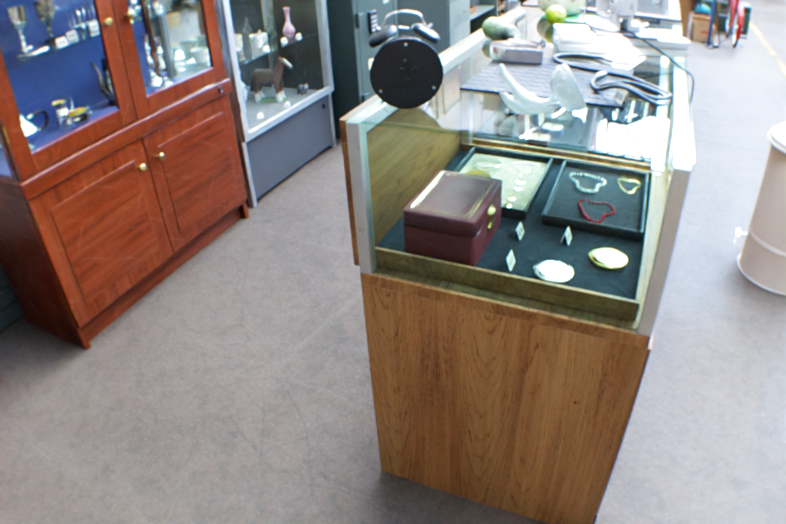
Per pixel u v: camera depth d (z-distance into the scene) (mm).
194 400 1664
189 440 1533
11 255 1775
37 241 1625
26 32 1742
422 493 1372
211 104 2198
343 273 2196
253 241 2429
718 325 1822
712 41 5542
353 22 2927
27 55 1517
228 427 1573
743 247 2084
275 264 2271
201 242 2386
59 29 1866
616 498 1314
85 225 1750
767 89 4154
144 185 1964
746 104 3803
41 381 1734
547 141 1494
